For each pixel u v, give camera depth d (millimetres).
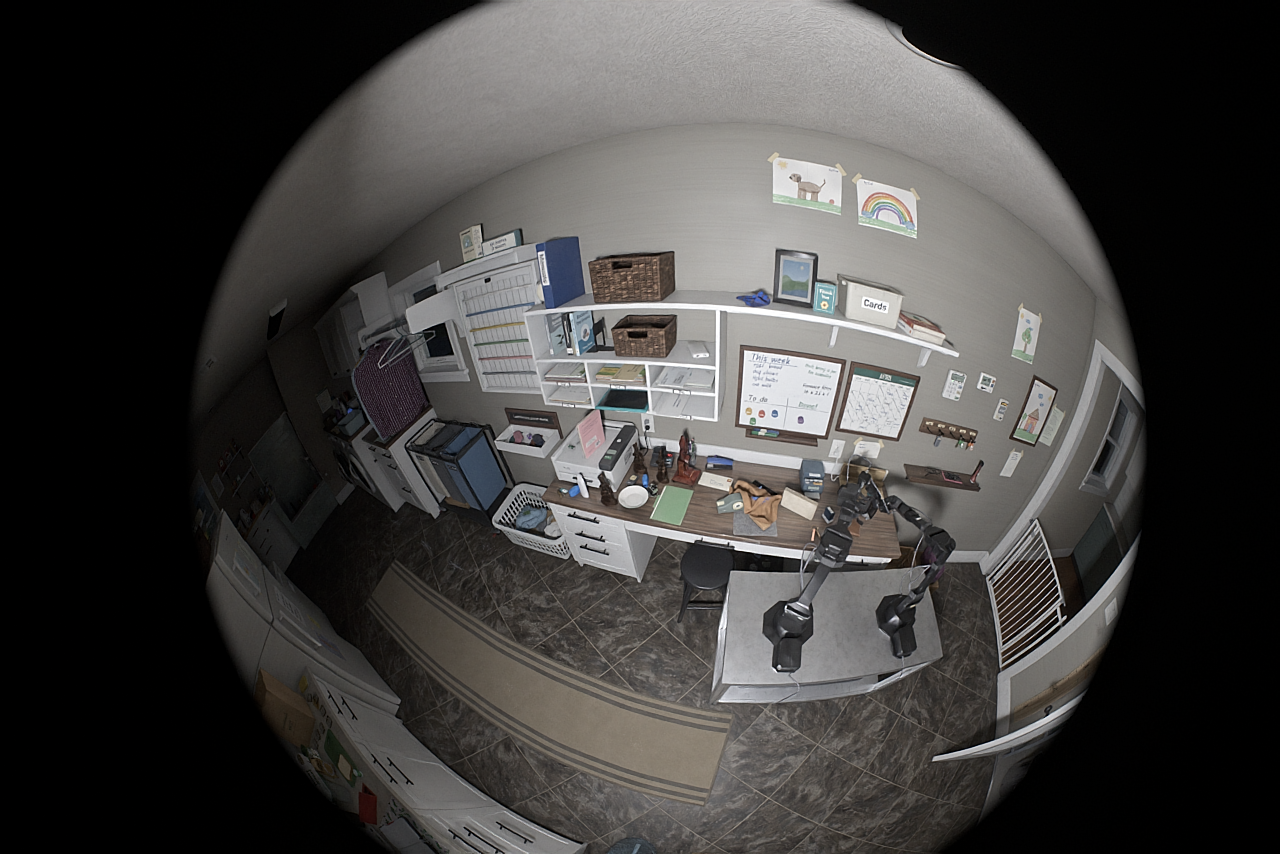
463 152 578
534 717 1270
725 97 503
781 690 1266
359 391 1477
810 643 962
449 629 1655
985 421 1089
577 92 417
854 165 693
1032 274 496
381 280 1529
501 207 1151
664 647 1665
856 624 979
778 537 1351
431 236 1298
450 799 479
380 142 213
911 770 665
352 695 705
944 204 606
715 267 1178
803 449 1609
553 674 1508
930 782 504
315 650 584
